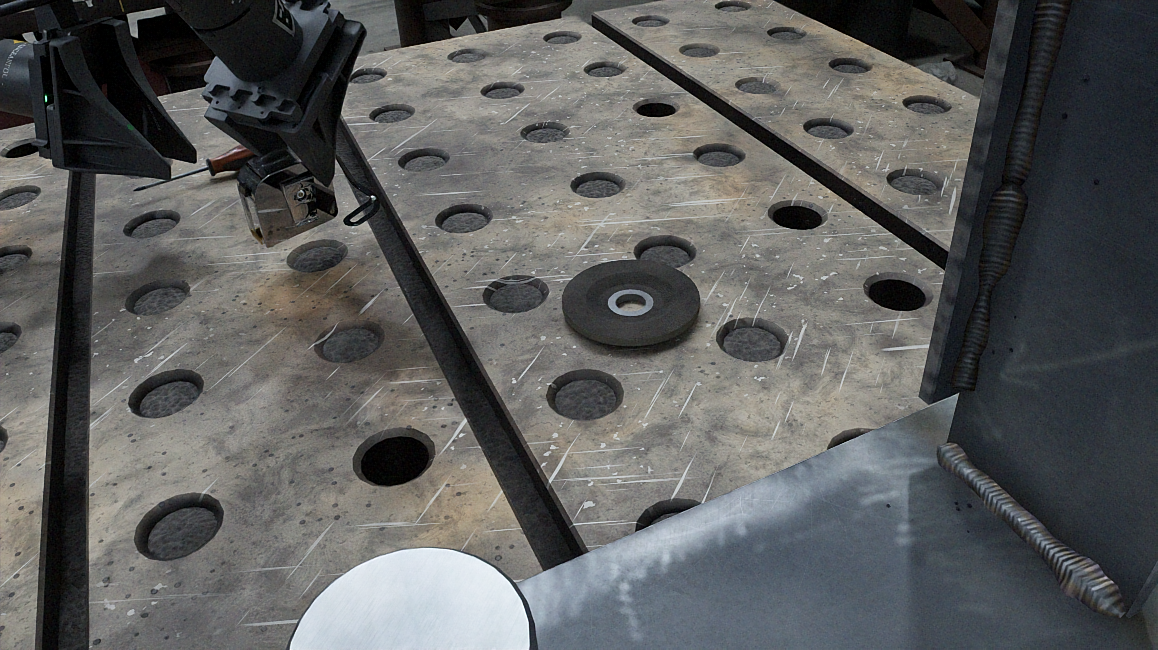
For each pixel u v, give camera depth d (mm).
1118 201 339
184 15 530
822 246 698
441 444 538
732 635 396
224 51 560
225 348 623
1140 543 373
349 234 743
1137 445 362
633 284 655
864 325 615
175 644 430
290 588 456
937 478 465
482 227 754
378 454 551
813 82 967
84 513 553
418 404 568
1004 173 381
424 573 294
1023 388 414
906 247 692
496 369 593
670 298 634
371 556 471
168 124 699
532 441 537
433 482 513
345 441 543
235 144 900
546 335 620
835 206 748
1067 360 385
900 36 3025
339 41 618
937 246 700
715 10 1179
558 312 642
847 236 709
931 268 668
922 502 453
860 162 811
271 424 558
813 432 533
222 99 599
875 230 714
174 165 868
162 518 506
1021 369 412
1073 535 409
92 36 662
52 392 593
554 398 573
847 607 405
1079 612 395
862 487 463
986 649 383
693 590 416
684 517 452
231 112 594
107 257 731
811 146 840
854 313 626
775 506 455
